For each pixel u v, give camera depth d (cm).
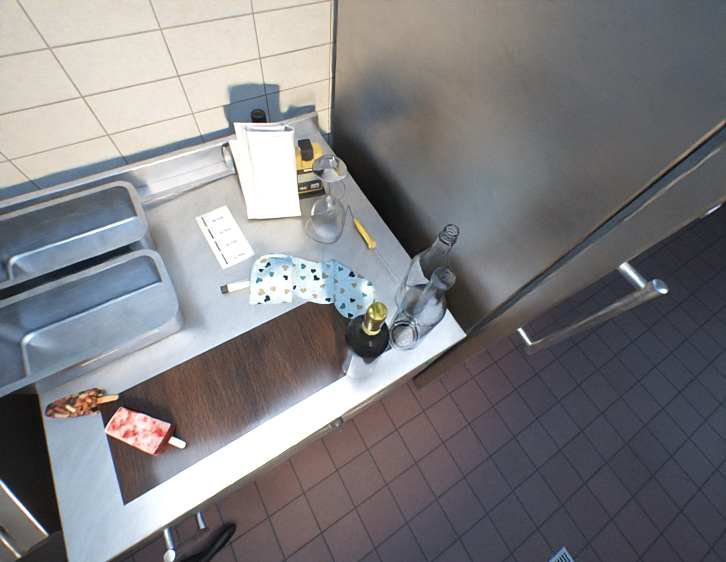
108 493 57.2
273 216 85.6
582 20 38.4
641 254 212.0
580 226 48.9
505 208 59.8
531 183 53.1
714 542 142.0
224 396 66.0
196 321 72.5
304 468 138.7
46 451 68.7
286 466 138.4
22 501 58.5
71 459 58.8
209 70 81.5
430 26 57.5
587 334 181.5
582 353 176.0
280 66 89.9
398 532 132.1
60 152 78.8
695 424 164.8
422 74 63.8
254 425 64.2
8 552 58.0
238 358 69.7
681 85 33.5
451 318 79.2
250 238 83.5
